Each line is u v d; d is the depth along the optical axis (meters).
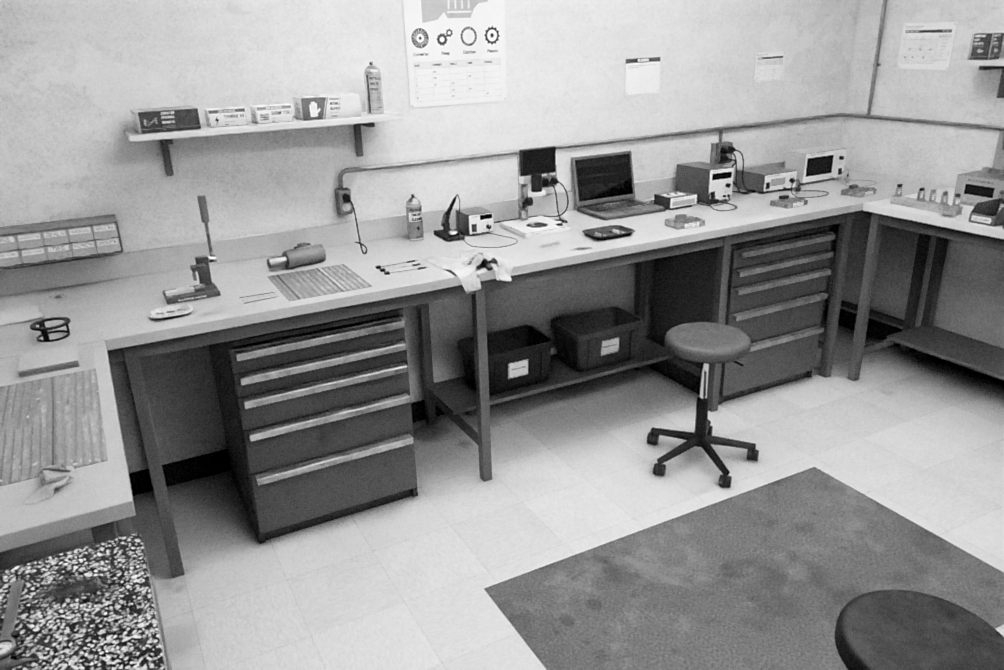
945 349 3.859
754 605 2.496
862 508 2.966
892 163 4.214
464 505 3.067
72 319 2.510
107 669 1.123
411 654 2.351
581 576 2.648
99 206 2.832
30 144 2.679
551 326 3.822
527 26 3.375
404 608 2.537
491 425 3.672
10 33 2.562
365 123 3.023
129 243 2.916
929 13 3.889
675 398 3.875
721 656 2.303
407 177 3.336
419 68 3.210
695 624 2.426
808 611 2.466
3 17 2.541
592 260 3.073
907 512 2.943
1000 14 3.607
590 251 3.069
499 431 3.615
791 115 4.236
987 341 3.951
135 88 2.770
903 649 1.567
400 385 2.922
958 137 3.879
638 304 4.069
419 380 3.675
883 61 4.148
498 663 2.308
